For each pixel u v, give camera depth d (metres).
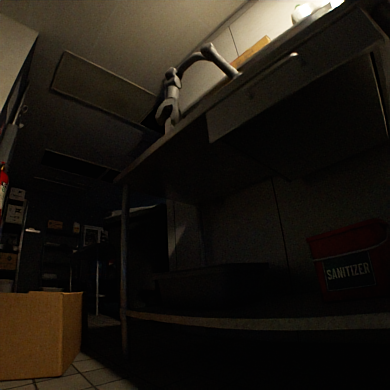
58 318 0.717
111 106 2.730
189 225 1.631
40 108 2.569
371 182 0.834
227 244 1.344
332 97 0.527
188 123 0.778
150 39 1.968
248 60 1.145
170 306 0.922
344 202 0.906
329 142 0.726
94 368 0.744
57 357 0.663
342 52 0.417
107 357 0.889
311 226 0.999
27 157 3.512
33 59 1.941
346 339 0.763
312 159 0.833
